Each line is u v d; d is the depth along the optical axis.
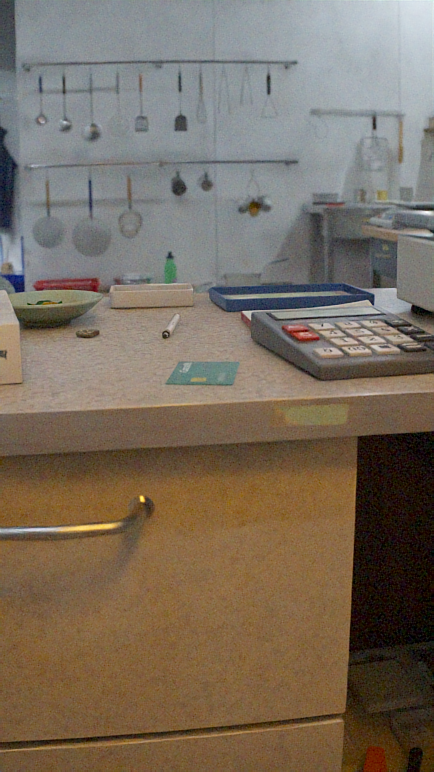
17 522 0.681
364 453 1.295
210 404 0.658
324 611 0.737
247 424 0.666
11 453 0.646
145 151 5.095
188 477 0.692
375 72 5.162
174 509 0.696
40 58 4.883
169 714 0.741
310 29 5.050
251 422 0.666
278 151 5.200
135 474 0.685
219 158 5.163
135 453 0.681
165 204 5.185
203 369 0.765
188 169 5.154
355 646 1.373
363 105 5.201
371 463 1.301
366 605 1.357
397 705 1.204
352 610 1.356
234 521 0.706
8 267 7.106
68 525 0.644
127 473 0.684
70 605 0.704
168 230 5.224
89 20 4.869
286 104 5.139
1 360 0.719
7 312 0.772
